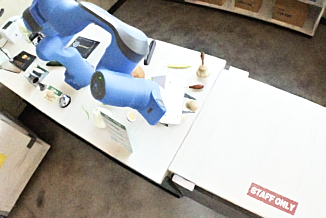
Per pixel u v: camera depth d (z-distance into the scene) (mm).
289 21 2270
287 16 2231
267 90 1056
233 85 1104
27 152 1783
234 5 2555
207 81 1142
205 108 1071
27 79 1388
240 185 874
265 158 906
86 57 1379
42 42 951
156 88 603
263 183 859
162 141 1030
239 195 856
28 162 1827
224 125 1012
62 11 575
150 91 584
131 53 537
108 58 560
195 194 1150
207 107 1072
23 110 2393
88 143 1891
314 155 864
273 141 933
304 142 901
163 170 965
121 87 523
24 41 1674
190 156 973
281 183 843
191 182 922
